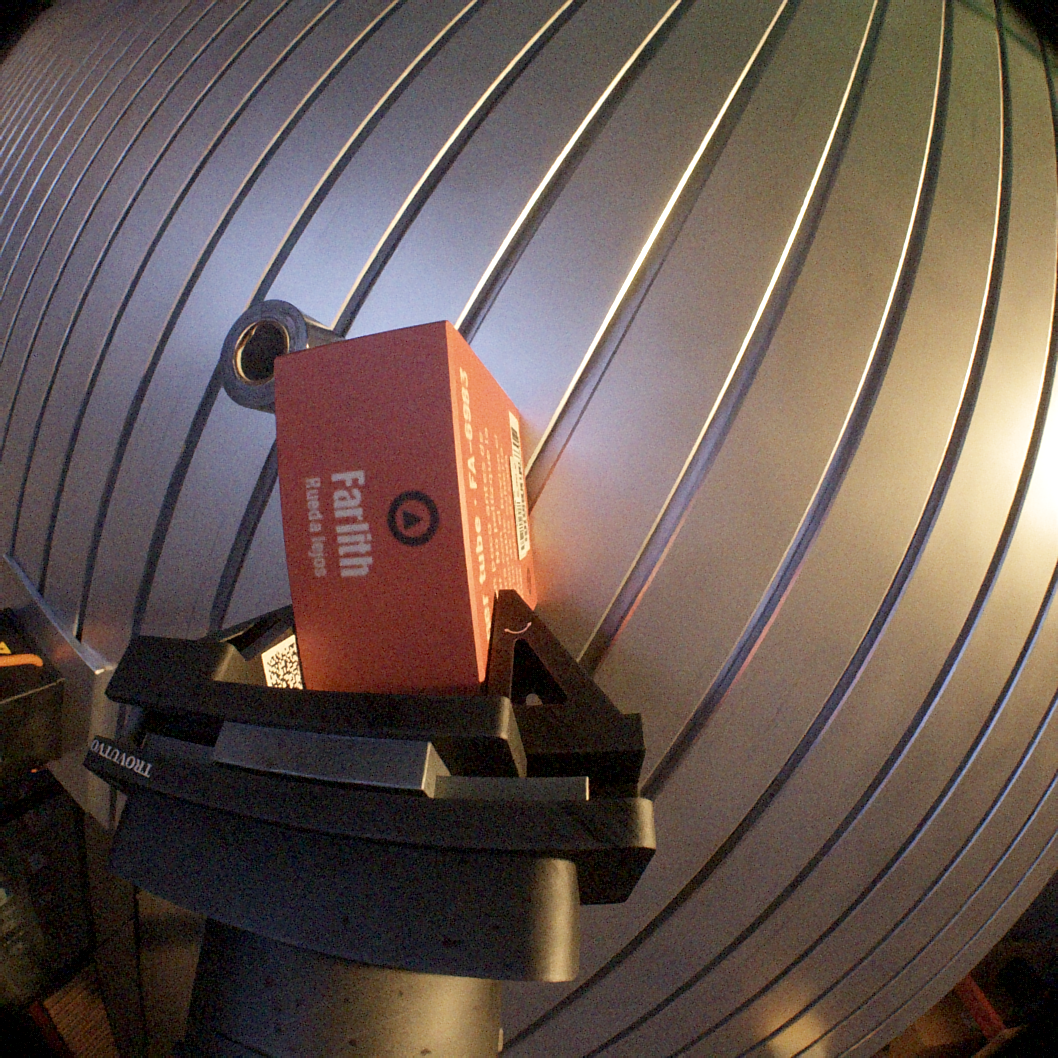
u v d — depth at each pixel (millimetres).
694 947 219
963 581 194
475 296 219
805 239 207
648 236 206
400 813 62
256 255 231
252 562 238
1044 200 166
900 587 202
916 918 200
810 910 210
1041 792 185
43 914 850
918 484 196
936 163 181
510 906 54
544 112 208
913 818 200
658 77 199
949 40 165
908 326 192
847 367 198
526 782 72
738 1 187
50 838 826
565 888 57
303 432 109
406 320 222
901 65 174
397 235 230
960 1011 594
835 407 200
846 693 206
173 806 65
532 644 113
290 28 223
